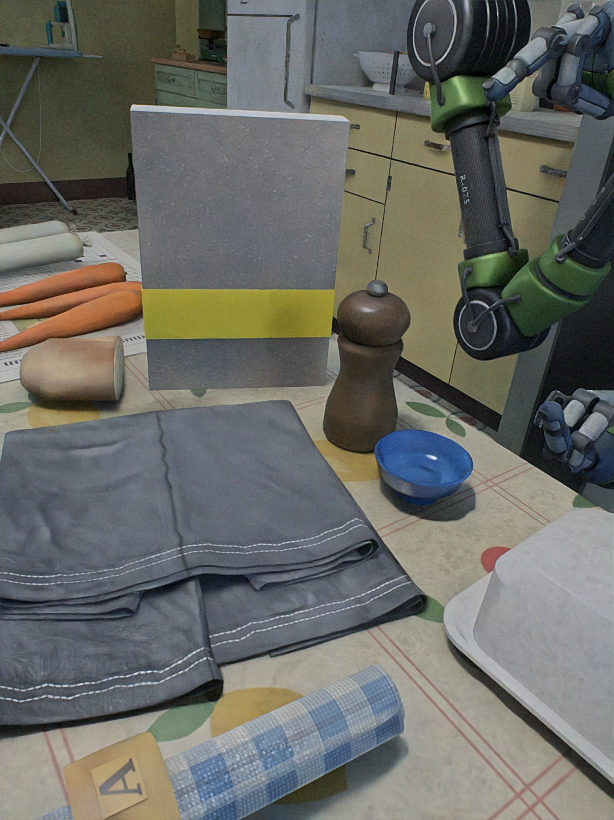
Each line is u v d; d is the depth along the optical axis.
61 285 0.655
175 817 0.197
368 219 2.084
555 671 0.267
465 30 0.746
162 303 0.473
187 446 0.423
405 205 1.928
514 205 1.609
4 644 0.282
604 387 0.909
